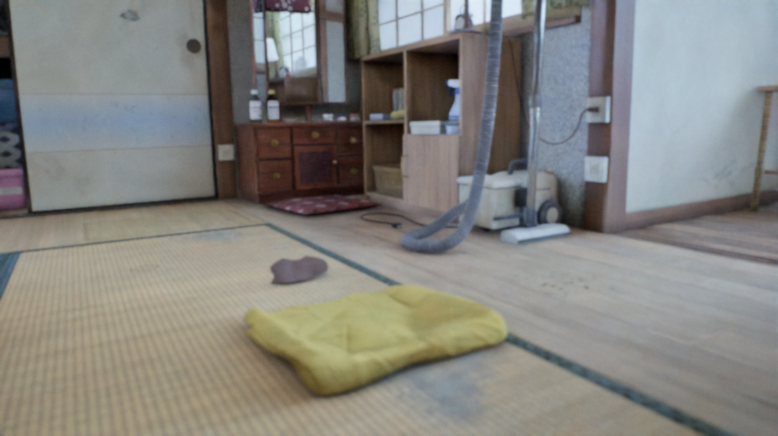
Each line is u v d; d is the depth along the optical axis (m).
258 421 0.693
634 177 1.861
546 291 1.207
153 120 2.650
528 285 1.254
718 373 0.794
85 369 0.846
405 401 0.739
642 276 1.307
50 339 0.970
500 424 0.676
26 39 2.330
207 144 2.802
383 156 2.637
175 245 1.748
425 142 2.108
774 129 2.362
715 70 2.046
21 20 2.310
